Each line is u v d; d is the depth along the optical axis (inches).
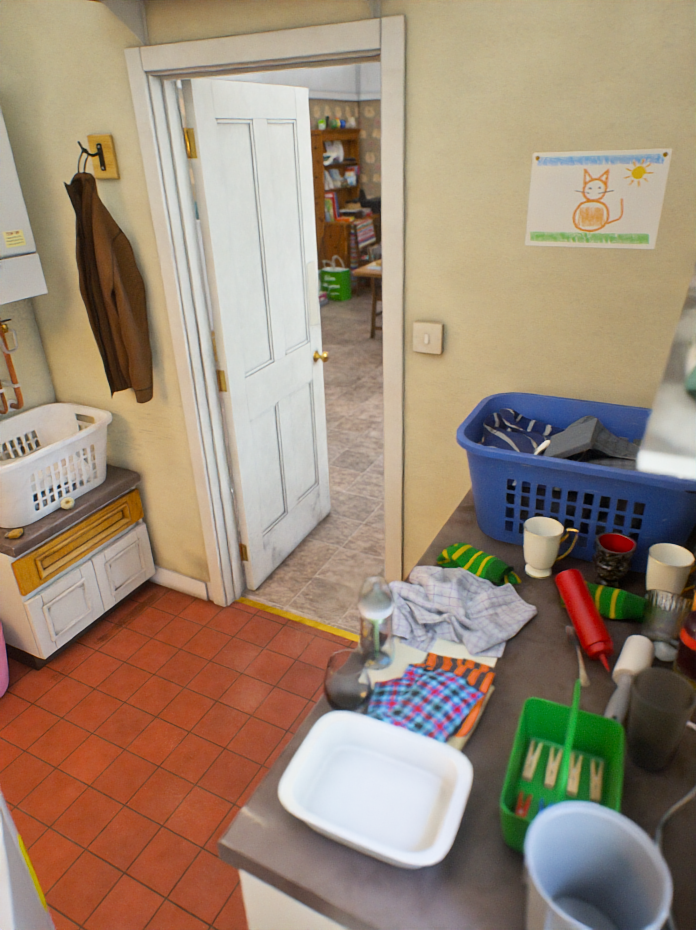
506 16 57.90
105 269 84.12
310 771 40.04
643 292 61.84
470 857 36.07
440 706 43.20
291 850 36.77
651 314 62.30
